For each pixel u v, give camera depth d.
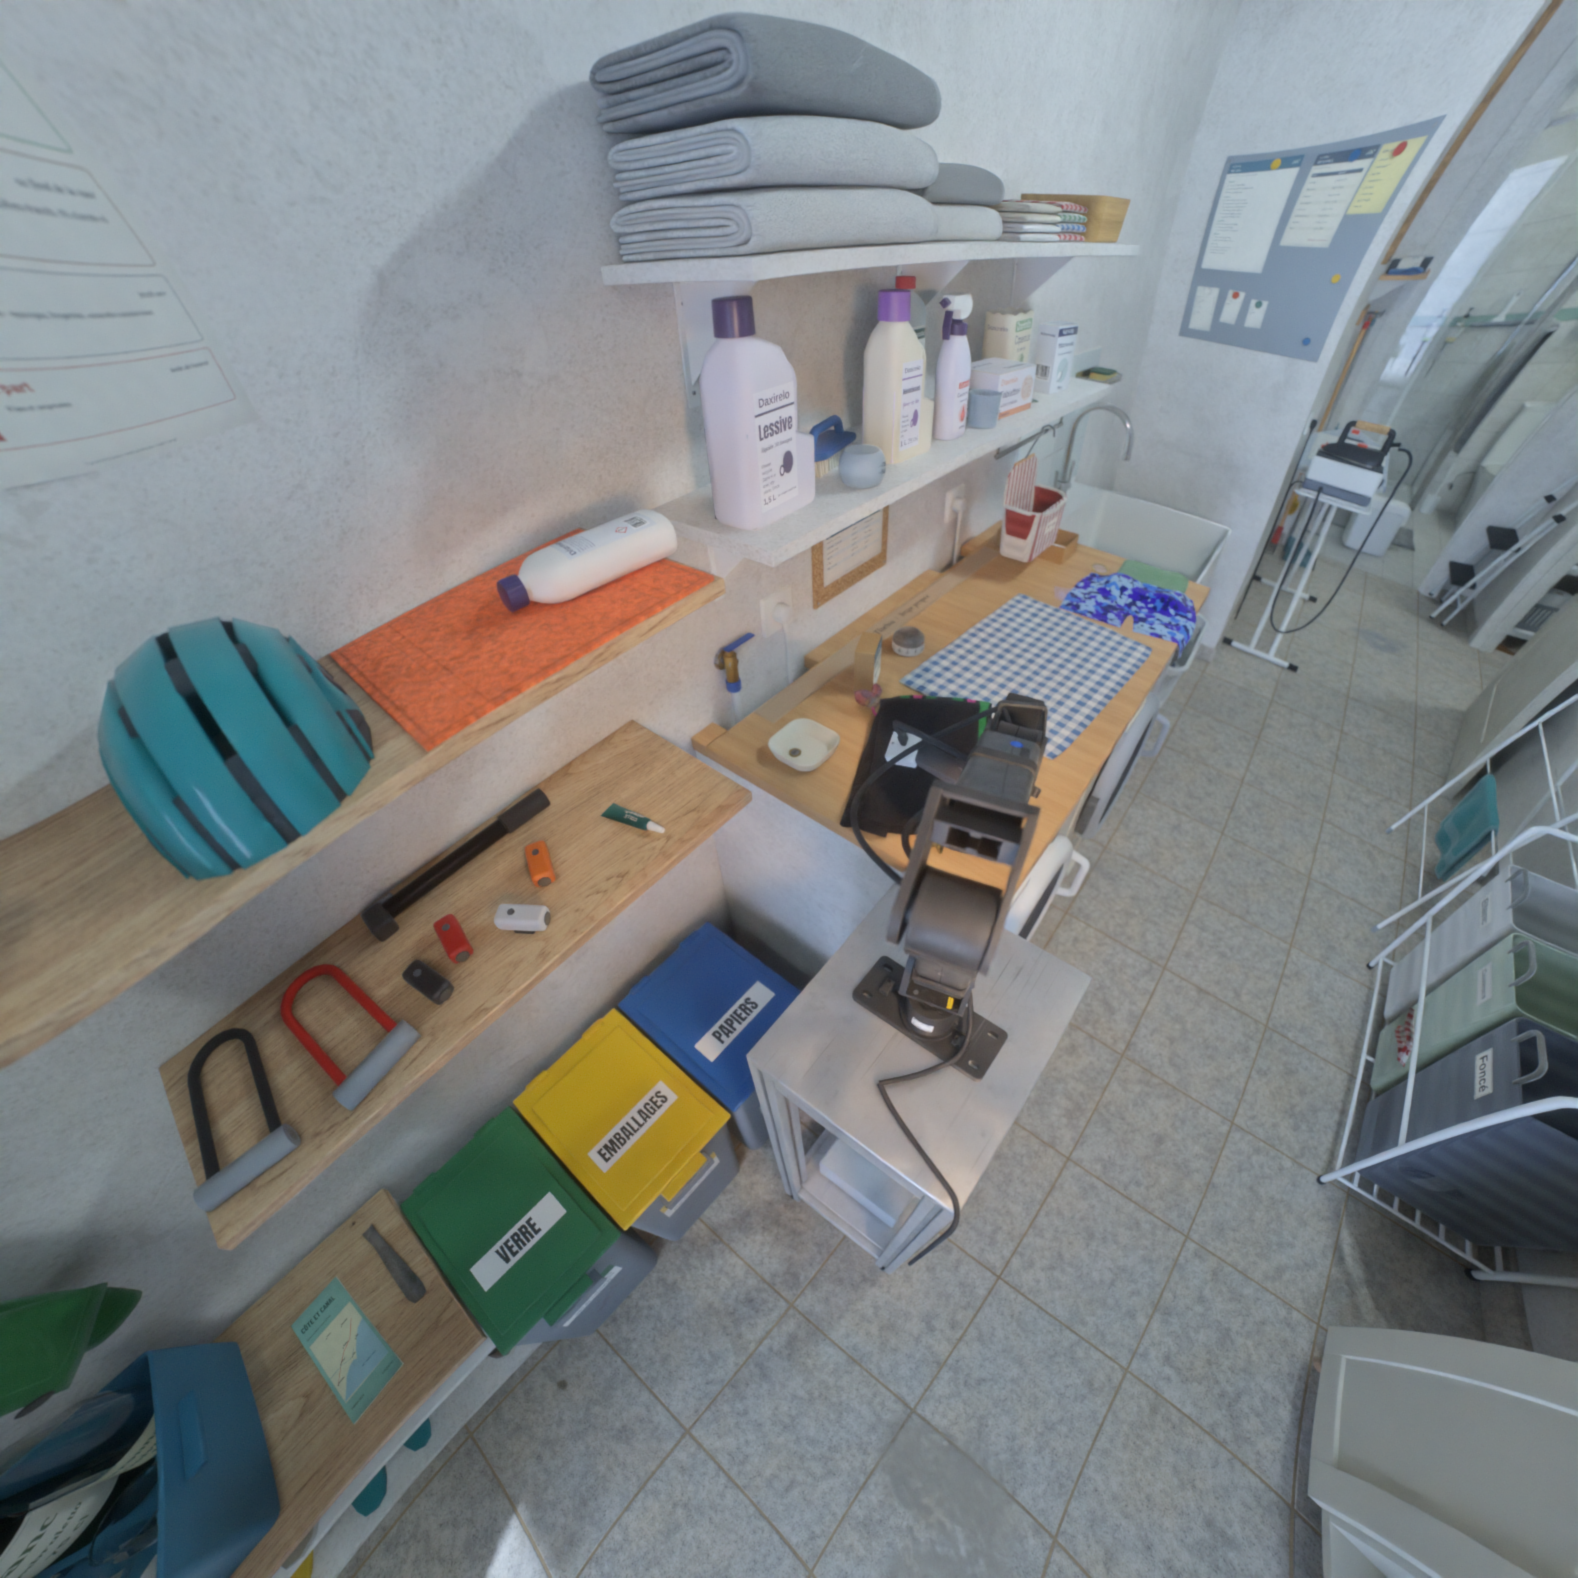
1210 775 2.311
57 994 0.356
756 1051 0.762
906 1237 0.871
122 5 0.360
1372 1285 1.170
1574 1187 0.928
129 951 0.379
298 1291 0.919
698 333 0.770
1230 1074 1.544
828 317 0.961
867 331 1.045
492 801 0.916
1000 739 0.599
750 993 1.315
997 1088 0.714
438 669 0.589
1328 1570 0.856
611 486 0.825
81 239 0.373
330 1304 0.906
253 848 0.426
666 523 0.684
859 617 1.478
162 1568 0.632
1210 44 1.506
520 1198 1.043
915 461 0.989
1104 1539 0.952
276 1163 0.582
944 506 1.554
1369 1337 0.952
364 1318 0.894
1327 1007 1.639
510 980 0.737
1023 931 1.555
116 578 0.457
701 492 0.927
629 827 0.898
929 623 1.449
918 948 0.453
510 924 0.760
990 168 1.058
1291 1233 1.260
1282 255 1.752
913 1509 0.997
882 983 0.806
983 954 0.448
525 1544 0.980
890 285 1.027
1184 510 2.507
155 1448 0.734
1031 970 0.816
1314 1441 0.939
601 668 0.965
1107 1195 1.376
